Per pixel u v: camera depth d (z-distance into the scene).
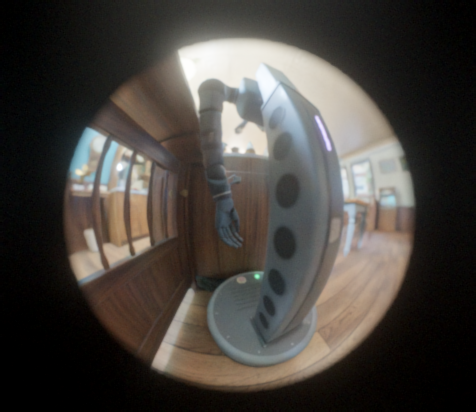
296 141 0.081
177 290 0.283
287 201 0.112
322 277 0.092
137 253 0.148
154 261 0.202
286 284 0.099
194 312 0.303
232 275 0.502
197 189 0.456
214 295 0.286
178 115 0.149
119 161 0.612
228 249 0.480
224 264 0.485
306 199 0.083
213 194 0.244
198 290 0.480
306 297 0.087
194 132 0.241
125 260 0.102
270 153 0.140
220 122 0.152
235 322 0.172
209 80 0.066
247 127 2.507
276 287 0.119
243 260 0.491
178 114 0.145
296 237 0.095
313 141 0.068
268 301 0.132
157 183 0.425
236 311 0.216
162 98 0.071
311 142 0.067
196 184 0.454
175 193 0.350
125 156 0.707
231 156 0.455
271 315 0.112
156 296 0.164
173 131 0.210
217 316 0.190
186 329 0.189
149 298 0.134
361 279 0.248
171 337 0.119
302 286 0.078
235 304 0.247
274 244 0.139
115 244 0.612
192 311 0.306
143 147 0.131
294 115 0.068
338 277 0.416
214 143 0.176
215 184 0.232
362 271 0.309
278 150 0.118
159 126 0.161
